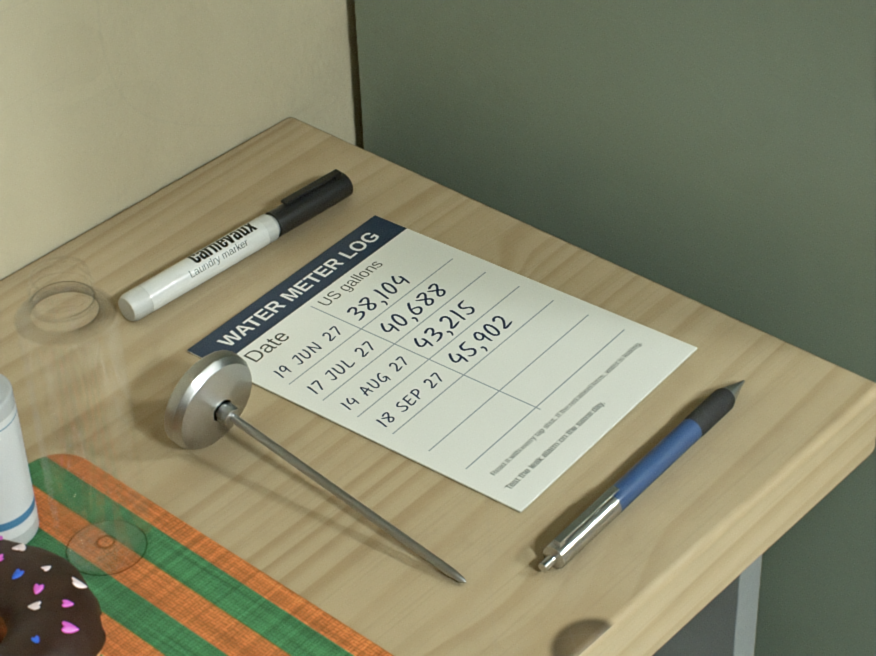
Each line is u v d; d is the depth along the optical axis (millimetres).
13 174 924
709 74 900
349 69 1076
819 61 854
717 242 946
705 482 809
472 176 1044
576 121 972
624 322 894
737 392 844
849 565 989
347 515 800
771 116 887
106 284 932
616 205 981
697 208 944
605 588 763
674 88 918
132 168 981
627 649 764
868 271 891
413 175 998
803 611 1029
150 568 776
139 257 948
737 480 810
